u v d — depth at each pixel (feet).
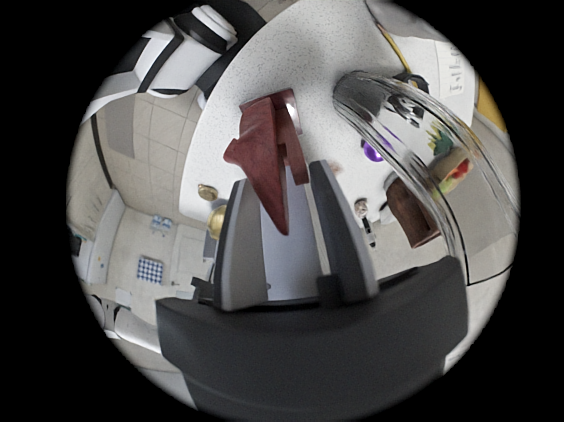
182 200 0.799
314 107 0.440
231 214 0.164
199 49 0.229
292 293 0.269
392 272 1.281
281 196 0.191
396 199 0.747
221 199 0.868
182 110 1.749
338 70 0.299
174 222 5.665
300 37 0.191
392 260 1.345
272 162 0.220
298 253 0.313
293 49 0.232
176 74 0.287
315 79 0.337
